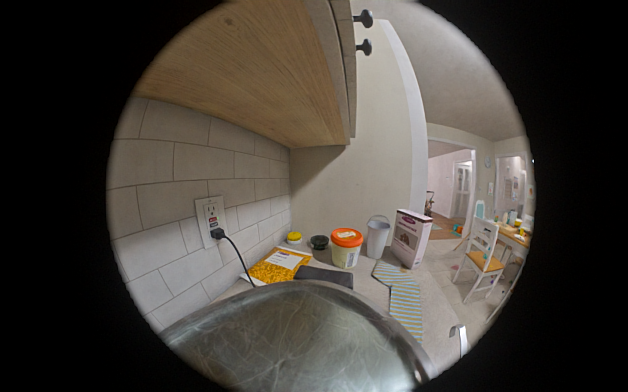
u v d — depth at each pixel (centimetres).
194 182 17.7
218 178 23.3
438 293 18.9
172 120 10.6
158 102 6.3
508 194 95.0
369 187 49.2
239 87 13.0
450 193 306.3
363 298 9.6
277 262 35.0
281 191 50.8
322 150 52.7
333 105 20.7
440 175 365.3
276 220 47.9
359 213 51.8
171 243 12.2
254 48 7.0
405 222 36.9
